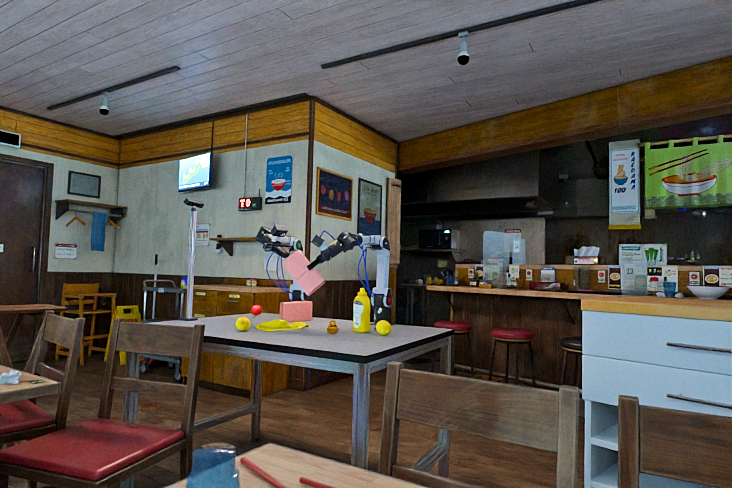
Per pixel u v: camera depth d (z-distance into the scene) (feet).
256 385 8.940
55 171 16.046
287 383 12.954
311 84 12.351
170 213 16.183
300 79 12.044
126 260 17.366
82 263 16.808
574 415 2.792
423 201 19.760
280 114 13.795
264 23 9.331
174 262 15.915
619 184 14.367
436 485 3.165
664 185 13.640
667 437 2.526
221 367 12.317
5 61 11.361
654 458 2.537
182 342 5.556
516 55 10.402
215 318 7.943
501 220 20.225
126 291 17.249
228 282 14.408
